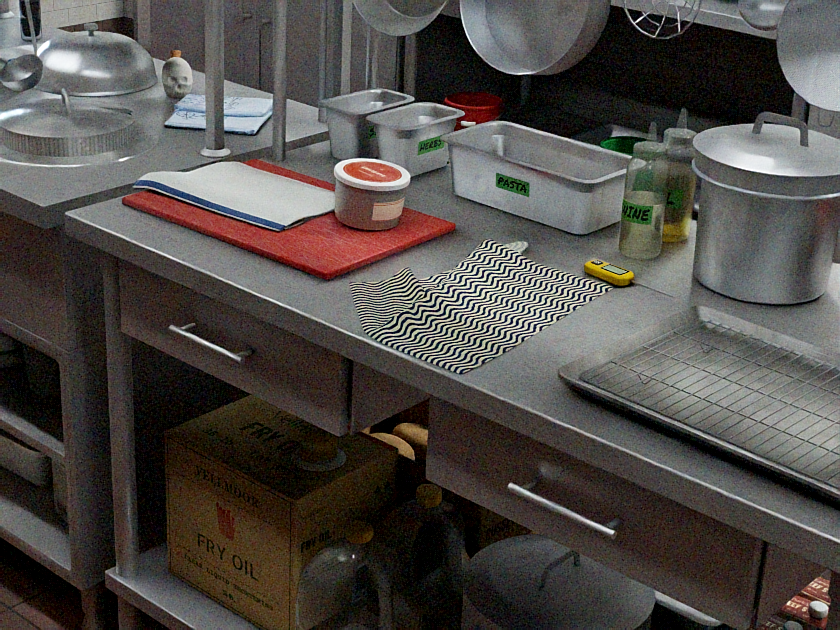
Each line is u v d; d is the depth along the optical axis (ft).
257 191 8.071
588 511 6.078
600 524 5.913
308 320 6.762
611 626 7.002
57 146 8.668
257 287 7.026
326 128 9.491
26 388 9.649
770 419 6.002
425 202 8.228
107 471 8.913
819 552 5.264
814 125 12.923
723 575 5.705
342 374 6.882
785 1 7.339
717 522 5.653
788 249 6.966
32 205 8.019
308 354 6.983
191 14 18.025
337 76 9.505
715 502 5.509
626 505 5.933
